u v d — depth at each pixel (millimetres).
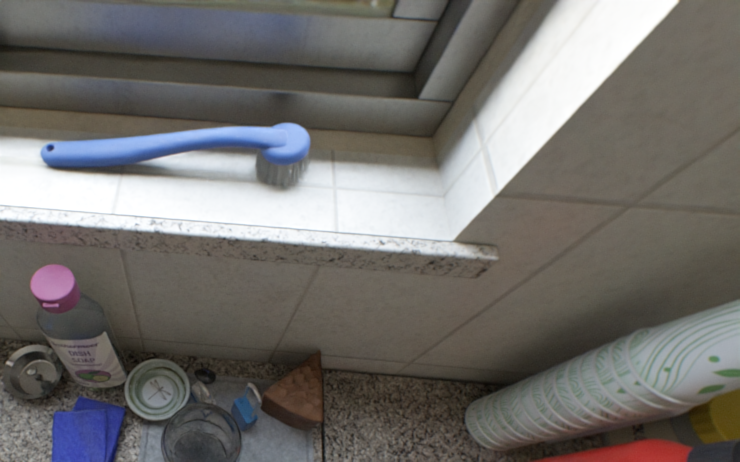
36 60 369
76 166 361
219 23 340
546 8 259
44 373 599
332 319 476
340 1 1886
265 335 532
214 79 360
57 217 345
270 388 524
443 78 333
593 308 406
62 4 338
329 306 451
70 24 352
